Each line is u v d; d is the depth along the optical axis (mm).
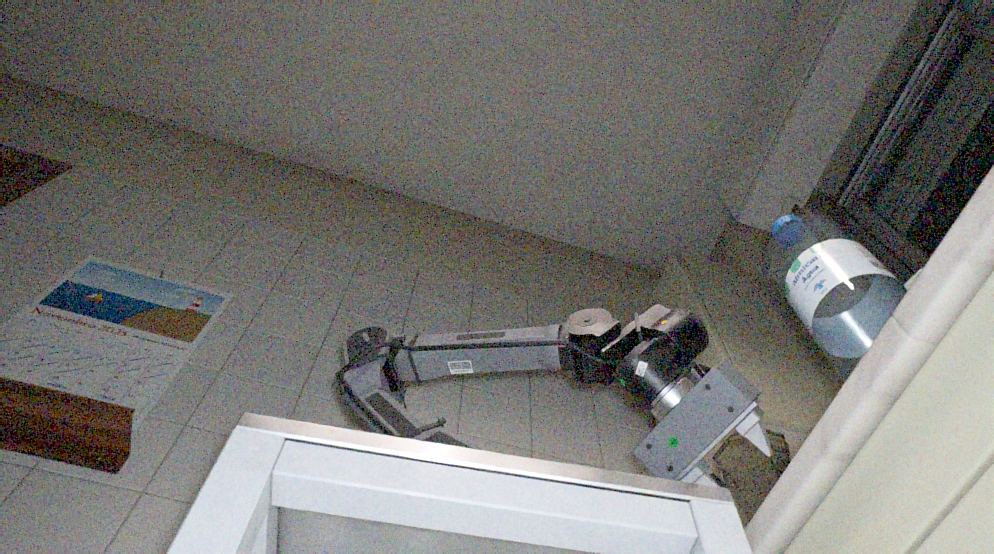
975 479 394
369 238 1870
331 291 1591
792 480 523
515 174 2163
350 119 2080
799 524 527
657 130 2094
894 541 432
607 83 2026
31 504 921
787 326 1534
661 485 461
